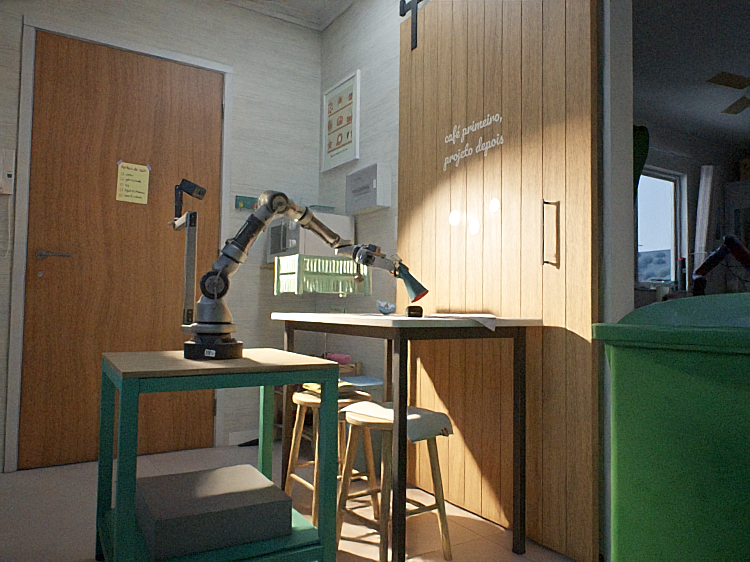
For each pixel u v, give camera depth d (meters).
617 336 0.982
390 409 1.829
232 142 3.238
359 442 2.561
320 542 1.552
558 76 1.882
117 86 2.919
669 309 0.943
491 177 2.133
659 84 4.501
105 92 2.888
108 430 1.751
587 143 1.776
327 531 1.542
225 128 3.208
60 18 2.788
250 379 1.451
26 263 2.681
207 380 1.397
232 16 3.261
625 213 1.816
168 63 3.061
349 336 3.132
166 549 1.414
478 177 2.194
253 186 3.298
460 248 2.268
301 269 2.108
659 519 0.929
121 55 2.934
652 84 4.503
